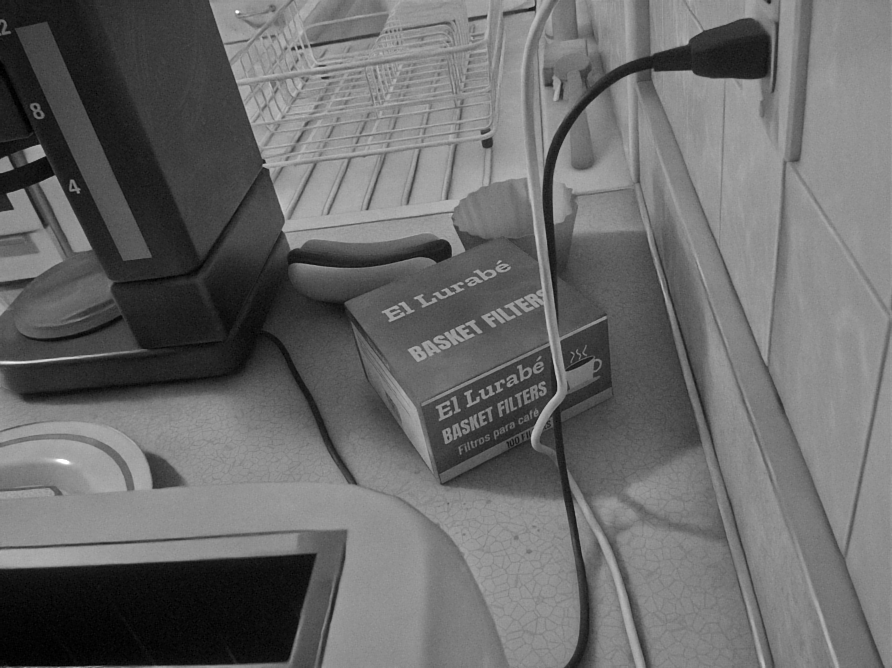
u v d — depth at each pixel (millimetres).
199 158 574
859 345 245
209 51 608
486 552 442
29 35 459
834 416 277
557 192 673
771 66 287
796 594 305
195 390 617
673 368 539
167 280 562
